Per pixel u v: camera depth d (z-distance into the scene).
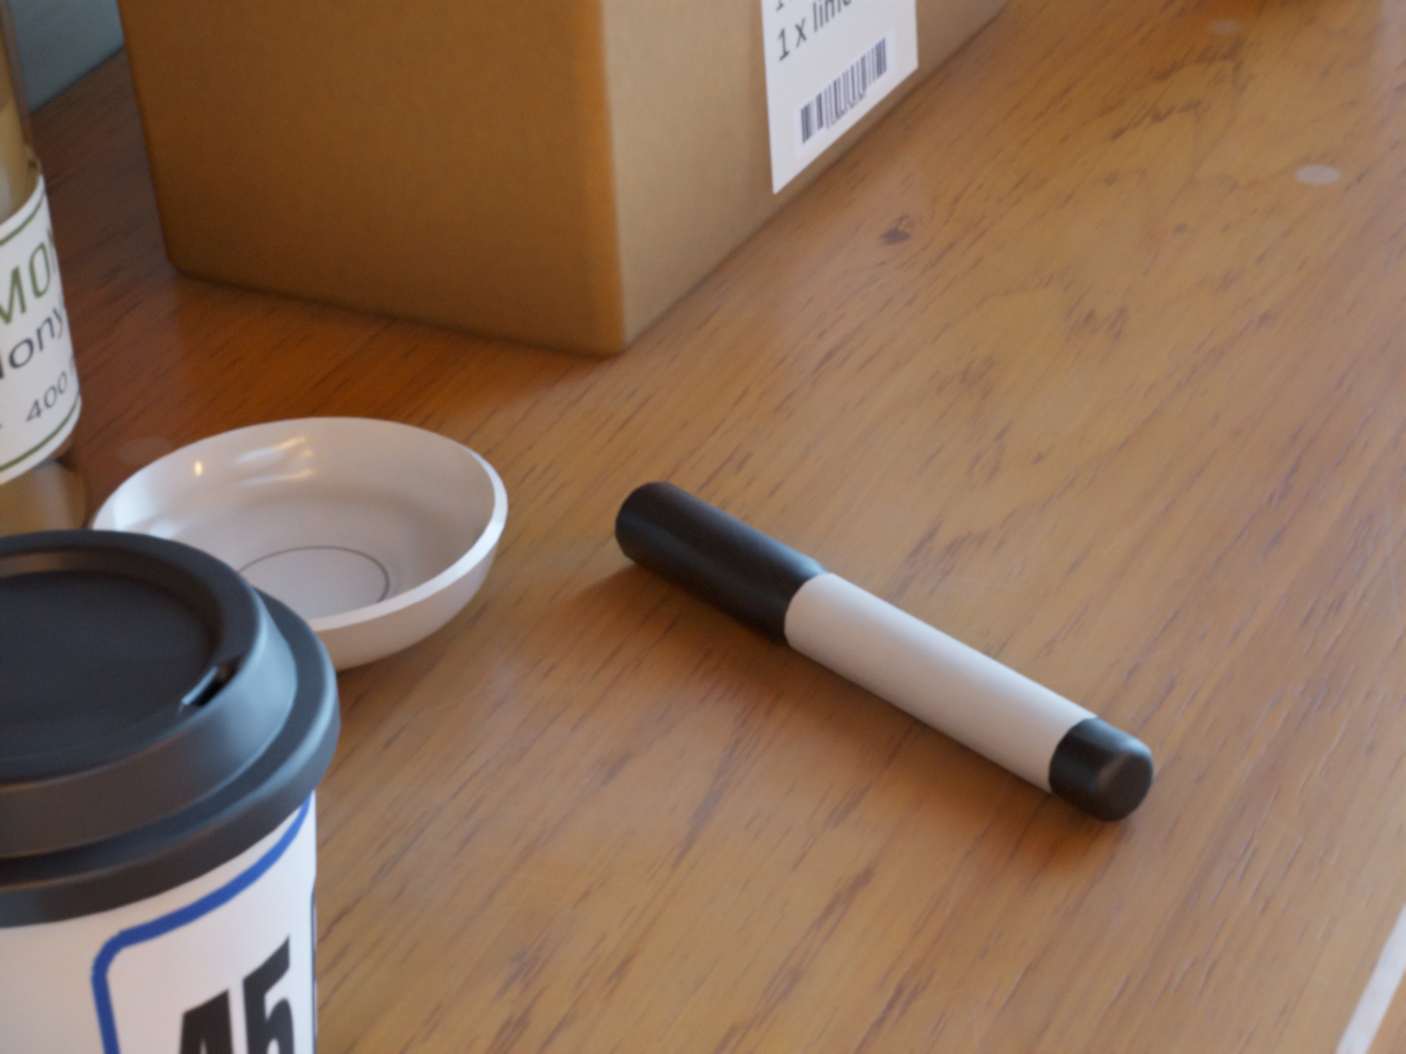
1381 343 0.773
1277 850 0.621
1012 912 0.611
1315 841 0.622
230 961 0.504
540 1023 0.594
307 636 0.524
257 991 0.512
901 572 0.707
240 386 0.791
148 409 0.785
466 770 0.658
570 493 0.742
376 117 0.785
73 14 0.943
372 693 0.682
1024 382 0.769
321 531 0.718
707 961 0.605
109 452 0.770
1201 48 0.911
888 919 0.612
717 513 0.699
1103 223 0.831
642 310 0.792
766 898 0.619
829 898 0.618
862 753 0.654
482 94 0.768
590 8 0.746
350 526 0.718
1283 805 0.632
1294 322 0.784
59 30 0.939
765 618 0.679
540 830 0.641
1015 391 0.766
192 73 0.804
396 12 0.768
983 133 0.877
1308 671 0.667
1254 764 0.643
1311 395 0.756
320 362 0.798
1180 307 0.793
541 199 0.774
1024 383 0.769
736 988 0.598
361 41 0.777
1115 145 0.866
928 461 0.743
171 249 0.834
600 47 0.751
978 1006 0.590
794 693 0.673
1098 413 0.755
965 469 0.739
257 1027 0.515
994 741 0.638
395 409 0.777
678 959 0.606
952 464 0.741
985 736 0.640
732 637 0.691
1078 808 0.635
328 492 0.726
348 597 0.699
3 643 0.514
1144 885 0.615
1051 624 0.687
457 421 0.771
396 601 0.666
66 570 0.530
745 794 0.646
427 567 0.701
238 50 0.794
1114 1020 0.585
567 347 0.793
